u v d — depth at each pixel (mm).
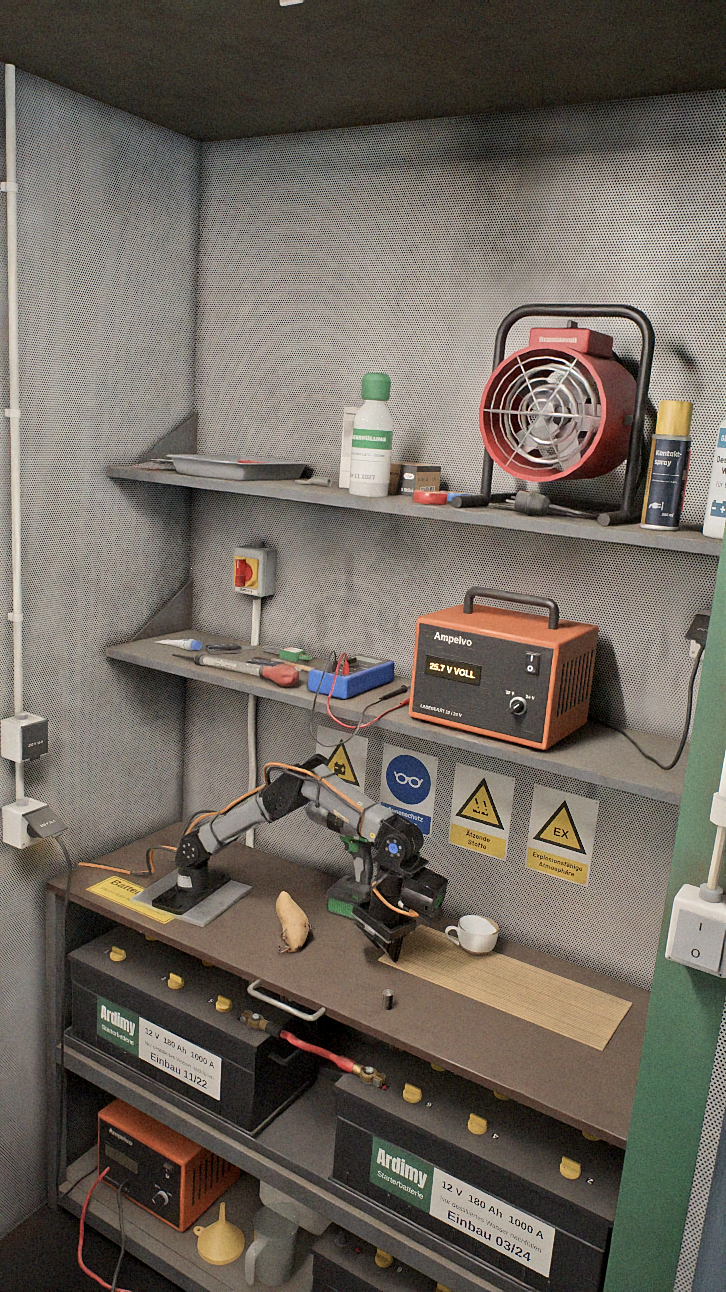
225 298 2088
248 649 2143
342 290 1934
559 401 1592
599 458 1539
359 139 1860
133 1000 2007
